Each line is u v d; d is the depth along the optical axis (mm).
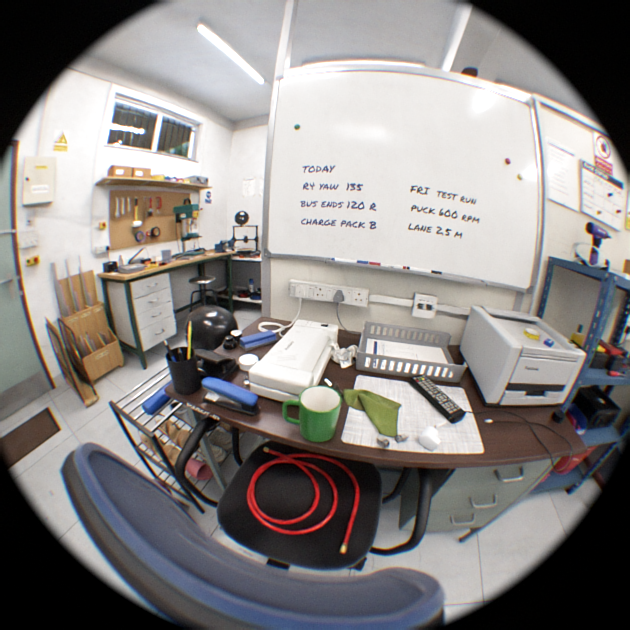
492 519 428
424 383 585
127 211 1754
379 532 674
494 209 648
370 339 885
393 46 1040
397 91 600
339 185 803
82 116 824
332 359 730
